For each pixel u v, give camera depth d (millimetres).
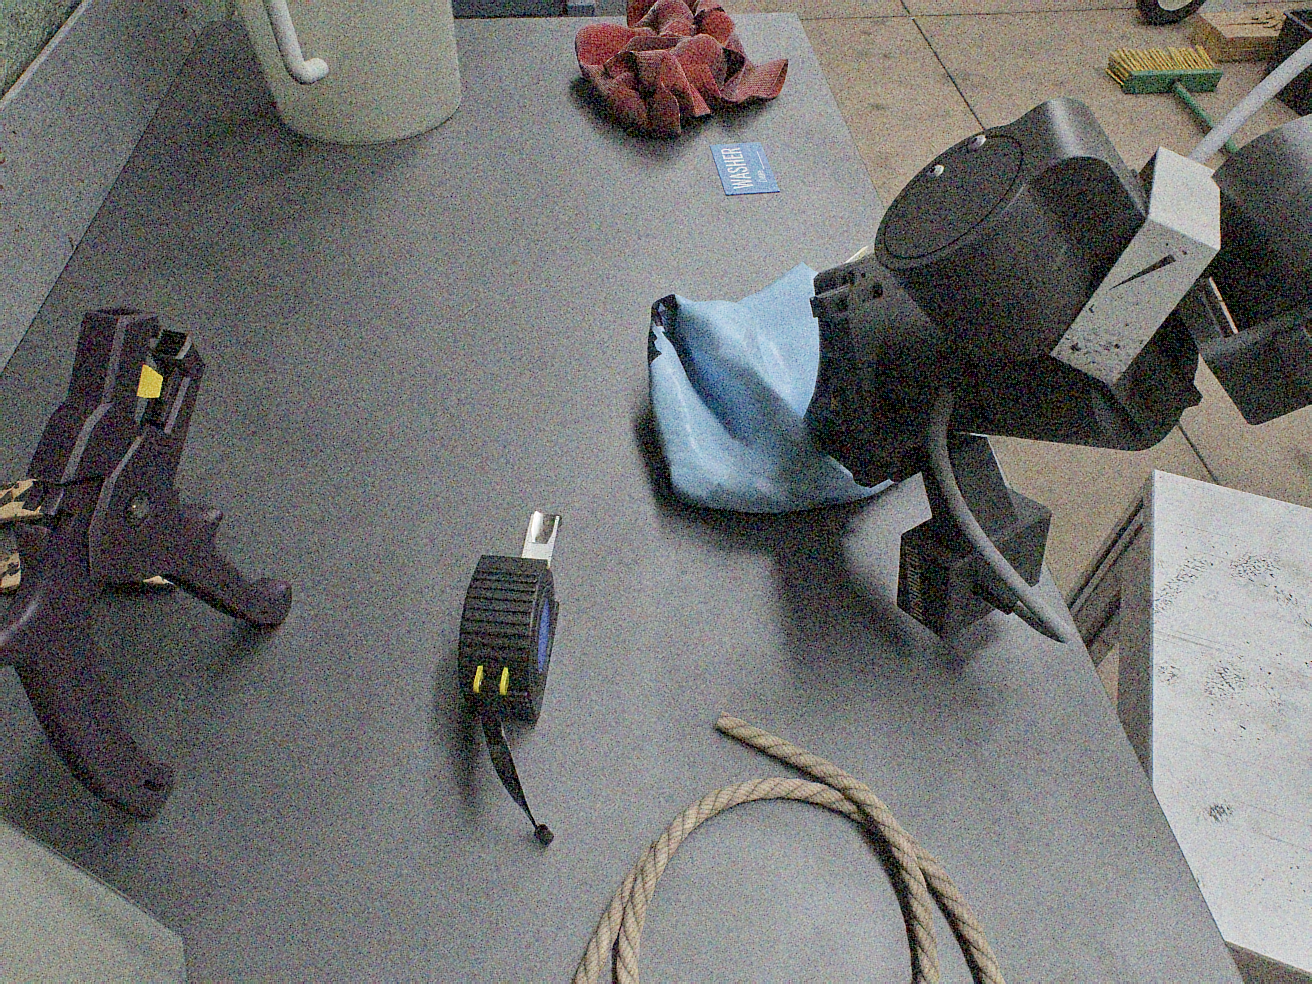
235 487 500
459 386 557
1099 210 257
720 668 428
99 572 310
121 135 717
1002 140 273
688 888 362
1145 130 2579
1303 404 273
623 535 481
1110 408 297
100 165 683
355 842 373
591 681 423
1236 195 281
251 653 431
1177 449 1746
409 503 494
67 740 319
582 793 387
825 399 454
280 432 528
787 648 436
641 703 416
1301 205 259
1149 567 569
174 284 621
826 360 426
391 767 394
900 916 357
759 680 424
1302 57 326
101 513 306
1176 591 553
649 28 826
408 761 396
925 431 399
